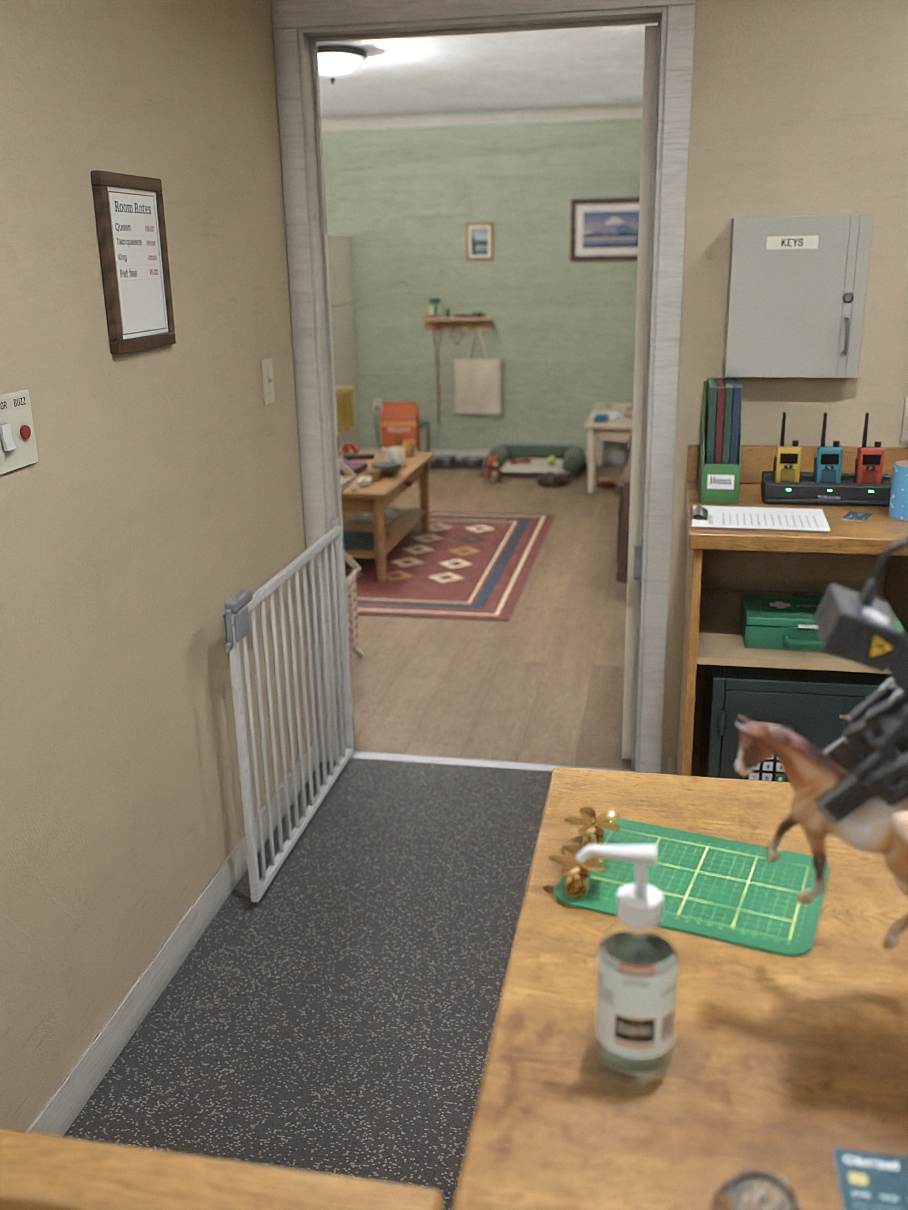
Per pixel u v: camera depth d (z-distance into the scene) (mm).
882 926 979
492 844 2882
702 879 1054
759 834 1137
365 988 2323
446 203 7690
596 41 4990
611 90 6500
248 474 2705
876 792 760
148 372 2161
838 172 2607
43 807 1849
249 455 2707
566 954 948
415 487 7361
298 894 2672
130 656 2134
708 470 2612
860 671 2407
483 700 3816
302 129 2800
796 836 1132
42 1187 707
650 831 1143
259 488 2783
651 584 3001
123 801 2130
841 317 2621
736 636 2593
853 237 2562
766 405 2804
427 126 7546
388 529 5658
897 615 2701
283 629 2696
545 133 7428
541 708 3739
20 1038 1808
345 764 3267
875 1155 731
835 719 2478
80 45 1867
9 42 1669
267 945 2475
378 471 5316
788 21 2529
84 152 1894
